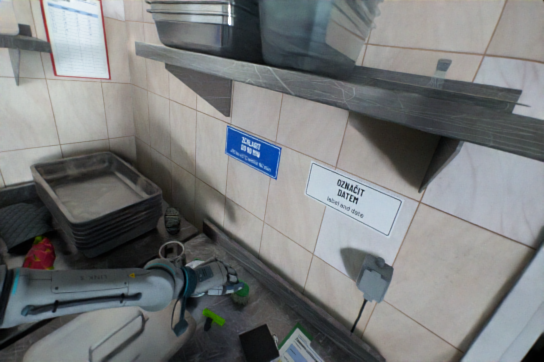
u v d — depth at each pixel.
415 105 0.241
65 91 1.045
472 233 0.466
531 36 0.363
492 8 0.384
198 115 0.940
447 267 0.506
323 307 0.749
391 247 0.572
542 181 0.390
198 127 0.957
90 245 0.766
